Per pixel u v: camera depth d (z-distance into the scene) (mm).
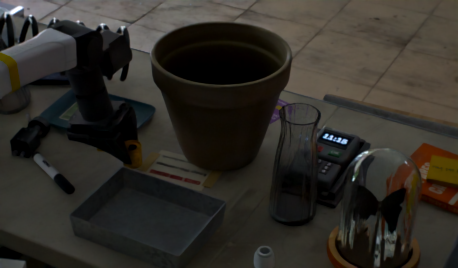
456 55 4011
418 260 1406
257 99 1497
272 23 4251
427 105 3645
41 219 1503
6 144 1688
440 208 1546
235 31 1666
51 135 1717
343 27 4227
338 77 3826
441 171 1599
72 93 1831
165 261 1387
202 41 1674
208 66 1691
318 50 4029
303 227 1496
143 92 1857
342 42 4099
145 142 1702
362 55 3996
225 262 1420
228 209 1534
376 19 4305
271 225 1499
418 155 1656
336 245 1439
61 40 1431
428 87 3767
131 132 1627
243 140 1571
